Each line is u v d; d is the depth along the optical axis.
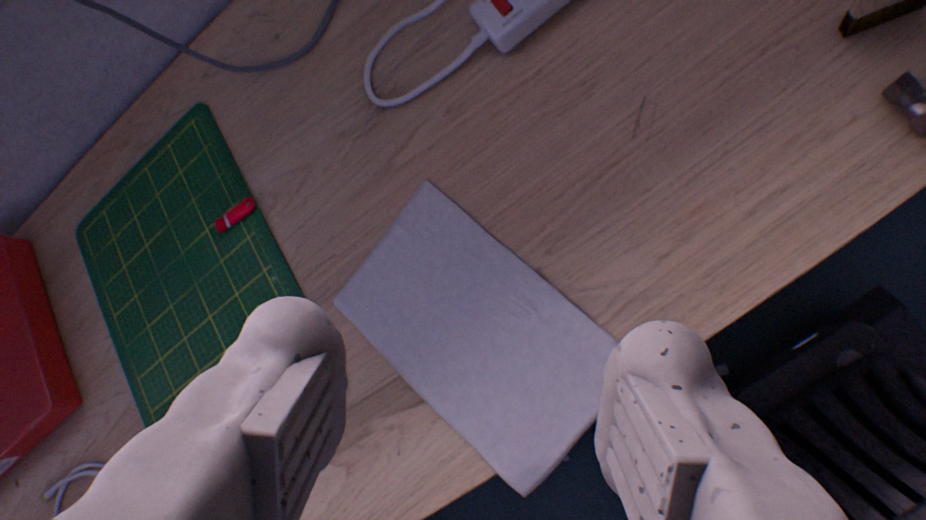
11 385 0.825
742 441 0.083
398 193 0.624
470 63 0.613
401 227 0.614
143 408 0.715
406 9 0.653
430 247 0.599
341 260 0.639
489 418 0.552
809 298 1.136
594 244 0.540
